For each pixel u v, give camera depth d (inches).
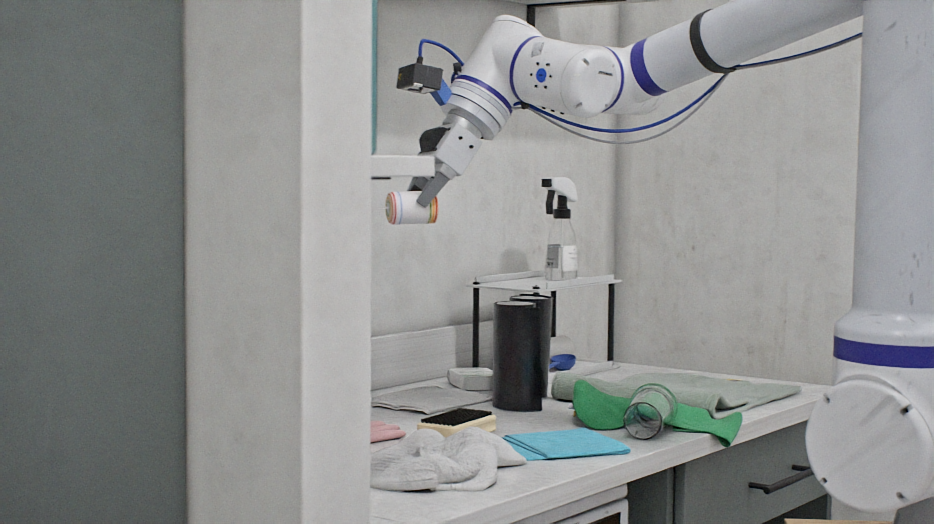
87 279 51.72
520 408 86.67
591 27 114.41
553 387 90.52
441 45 83.20
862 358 64.15
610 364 104.08
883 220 63.92
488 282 101.64
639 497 80.10
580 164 114.20
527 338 86.12
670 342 116.41
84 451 52.03
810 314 108.76
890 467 63.19
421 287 98.65
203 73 54.32
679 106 114.66
